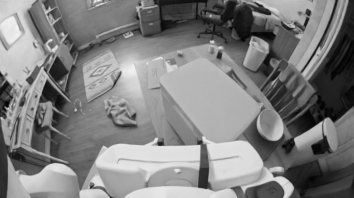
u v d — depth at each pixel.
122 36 2.544
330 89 0.752
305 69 0.832
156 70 0.685
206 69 0.343
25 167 0.453
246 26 1.912
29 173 0.469
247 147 0.127
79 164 0.978
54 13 1.322
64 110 1.404
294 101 0.573
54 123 1.267
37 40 1.069
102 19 2.147
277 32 1.335
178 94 0.295
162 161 0.123
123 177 0.091
